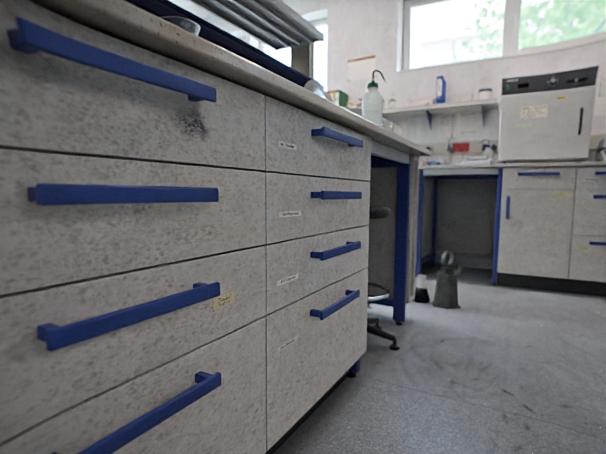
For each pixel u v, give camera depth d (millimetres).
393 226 1974
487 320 2059
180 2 4420
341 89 4007
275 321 828
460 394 1292
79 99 436
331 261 1064
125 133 491
